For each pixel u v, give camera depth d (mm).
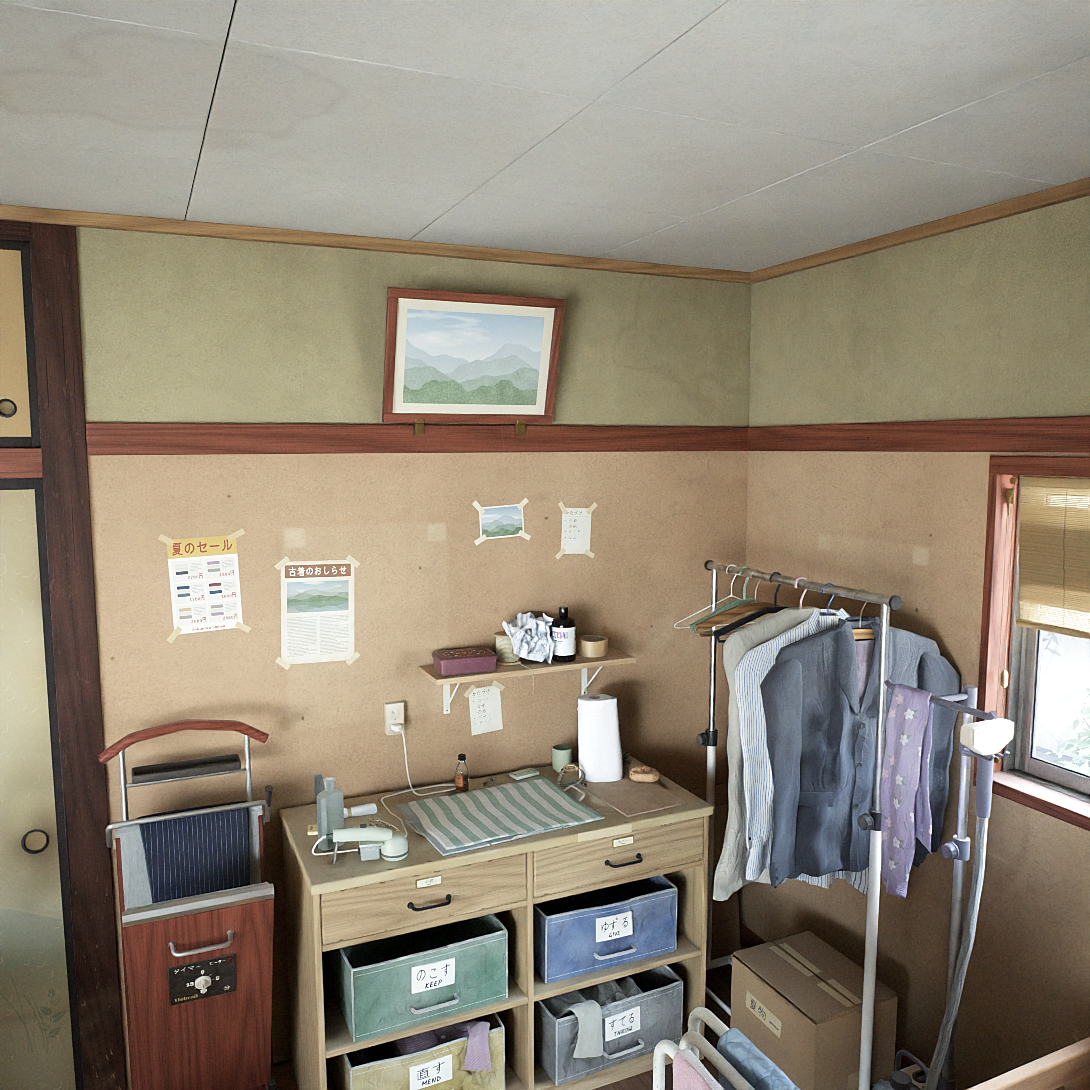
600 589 2958
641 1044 2536
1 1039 2355
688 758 3170
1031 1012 2215
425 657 2731
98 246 2265
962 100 1533
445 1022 2304
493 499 2773
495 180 1997
